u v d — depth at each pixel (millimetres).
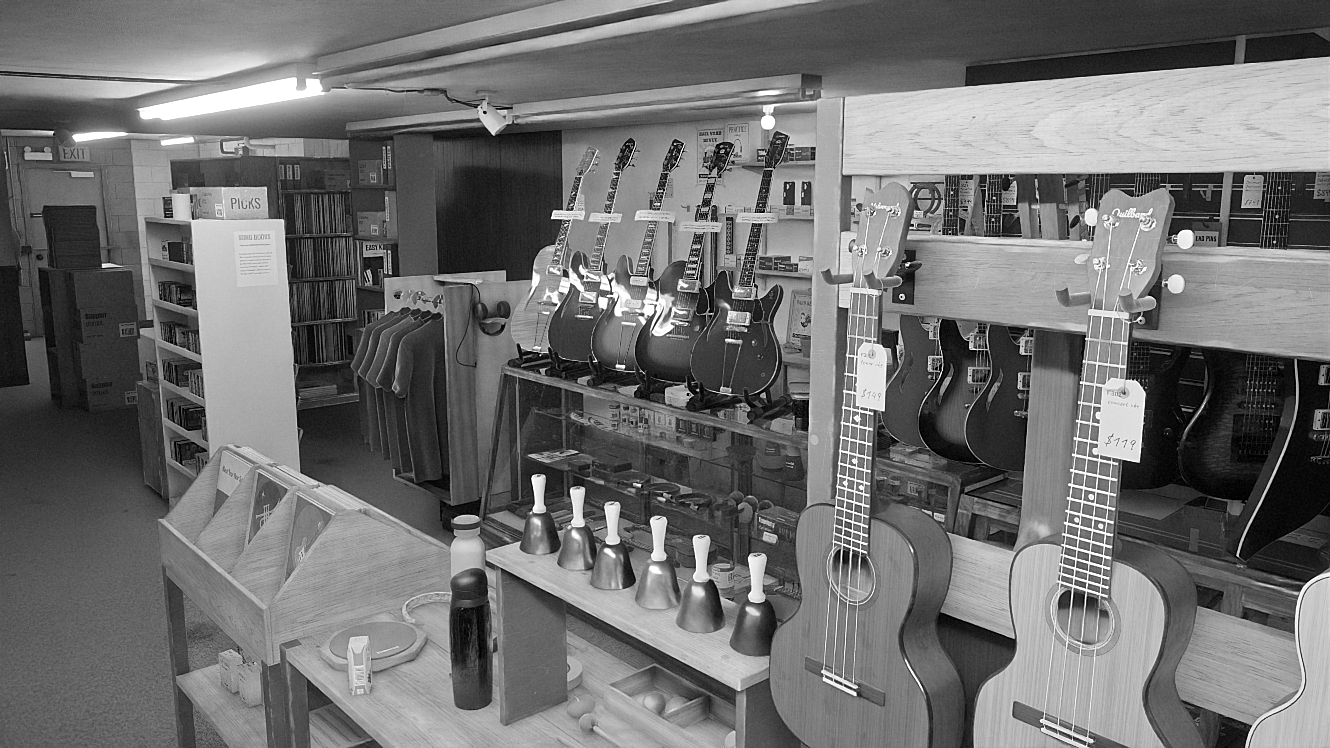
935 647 1095
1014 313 1011
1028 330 2747
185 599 4437
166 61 3149
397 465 4970
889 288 1121
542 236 7420
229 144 12141
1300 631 777
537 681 1846
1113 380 850
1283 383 2367
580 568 1668
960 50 2901
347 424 7675
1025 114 999
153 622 4204
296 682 2134
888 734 1086
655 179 6406
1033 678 951
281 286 5083
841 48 2857
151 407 5814
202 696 2717
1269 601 2324
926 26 2460
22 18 2334
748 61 3158
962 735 1087
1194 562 2444
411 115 5610
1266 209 2307
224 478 2813
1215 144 872
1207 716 2384
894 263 1044
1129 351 863
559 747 1743
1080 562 904
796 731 1190
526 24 2217
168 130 7141
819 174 1200
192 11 2241
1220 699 922
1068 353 1144
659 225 6428
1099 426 864
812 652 1161
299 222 8004
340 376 8765
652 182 6431
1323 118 809
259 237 4979
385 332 4846
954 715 1071
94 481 6203
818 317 1226
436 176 8489
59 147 11931
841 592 1207
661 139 6321
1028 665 954
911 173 1106
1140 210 868
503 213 7779
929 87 4008
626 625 1472
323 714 2617
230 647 3976
